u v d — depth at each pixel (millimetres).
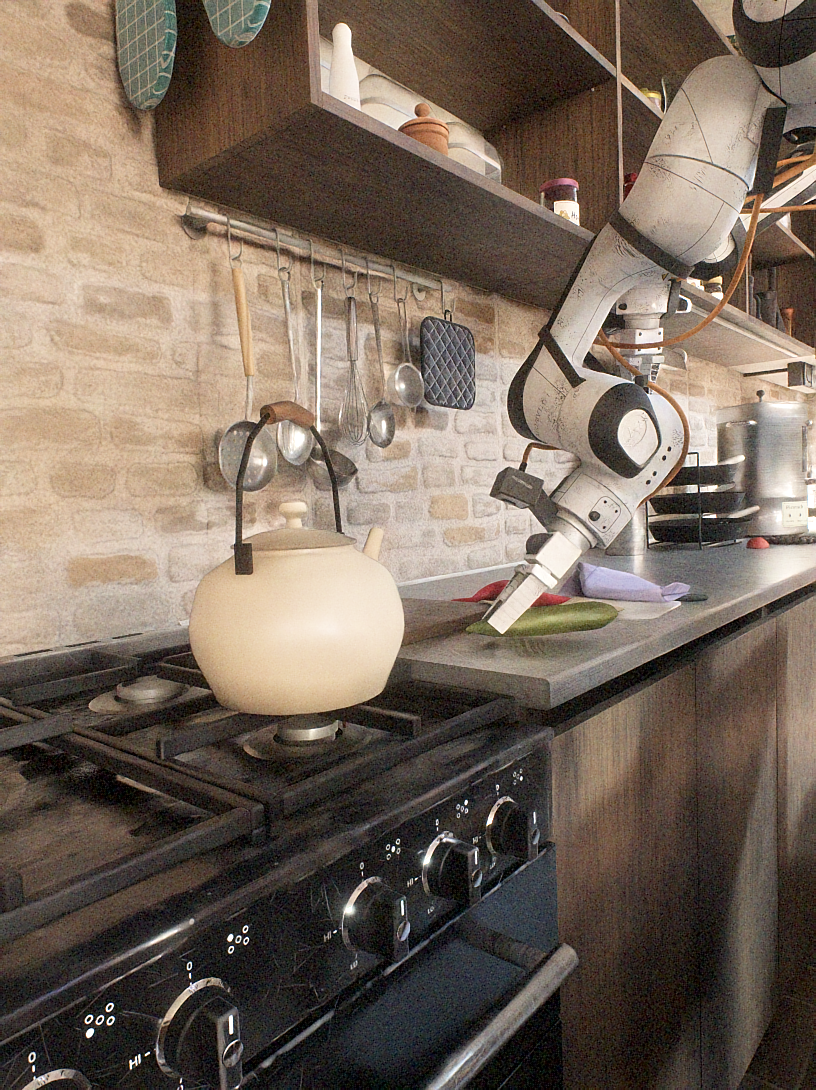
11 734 594
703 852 1064
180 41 986
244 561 593
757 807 1265
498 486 867
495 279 1567
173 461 1077
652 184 749
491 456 1688
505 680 717
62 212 950
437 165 1014
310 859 450
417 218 1204
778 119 708
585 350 889
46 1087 327
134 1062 367
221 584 597
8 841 485
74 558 968
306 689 584
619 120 1440
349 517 1349
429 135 1048
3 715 702
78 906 376
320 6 1187
